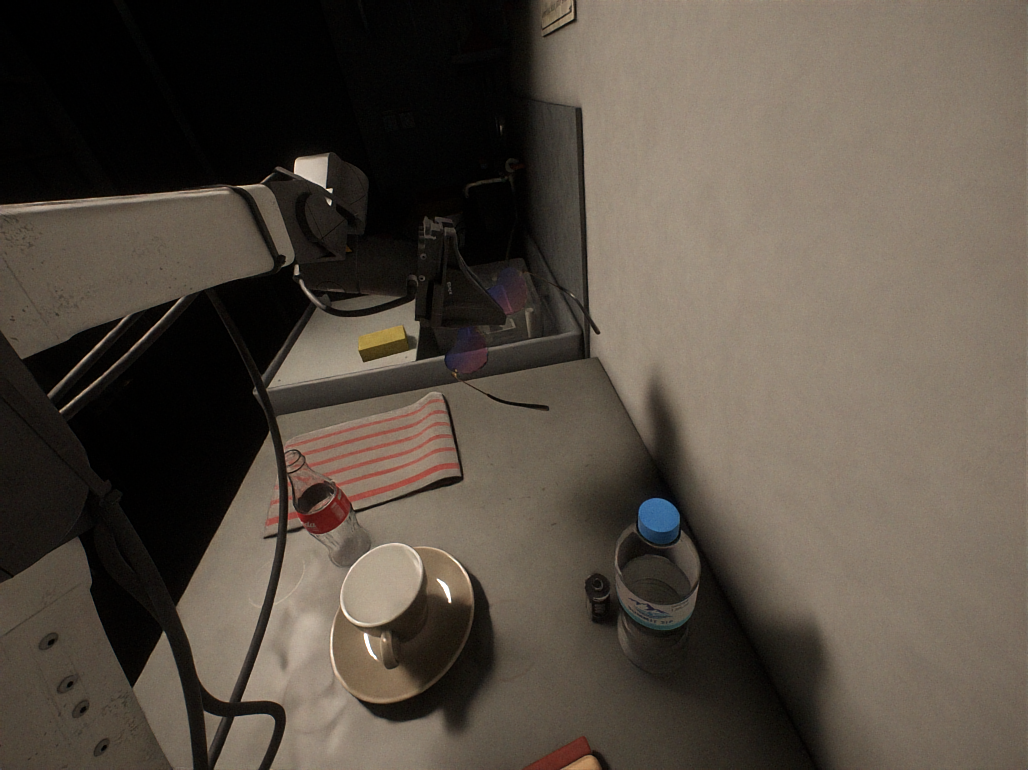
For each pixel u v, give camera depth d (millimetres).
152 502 1902
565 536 490
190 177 2558
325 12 2257
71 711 175
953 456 173
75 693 176
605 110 504
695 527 464
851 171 195
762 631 358
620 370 649
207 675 422
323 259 359
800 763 312
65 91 2266
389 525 538
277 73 2439
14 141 2196
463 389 755
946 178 157
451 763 340
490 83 1954
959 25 144
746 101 257
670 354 445
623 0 400
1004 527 159
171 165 2509
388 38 2350
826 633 274
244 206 267
